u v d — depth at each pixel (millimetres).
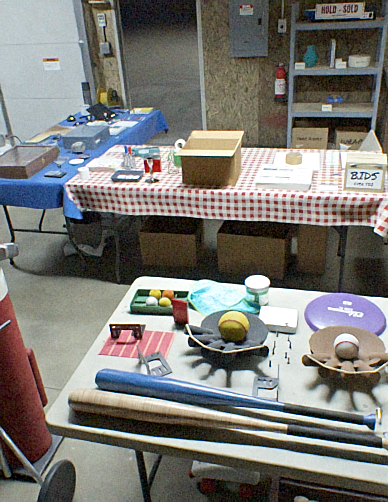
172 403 1267
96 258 3595
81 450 2112
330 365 1330
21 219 4282
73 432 1290
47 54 5569
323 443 1201
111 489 1941
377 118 5114
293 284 3152
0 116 6119
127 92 5715
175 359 1498
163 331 1621
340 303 1661
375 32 4731
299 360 1464
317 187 2629
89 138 3420
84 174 2920
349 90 5046
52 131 3941
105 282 3298
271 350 1510
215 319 1582
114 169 3011
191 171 2737
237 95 5350
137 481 1966
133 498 1902
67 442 2154
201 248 3521
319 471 1136
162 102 8134
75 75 5612
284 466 1155
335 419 1224
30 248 3792
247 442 1216
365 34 4760
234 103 5401
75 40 5411
